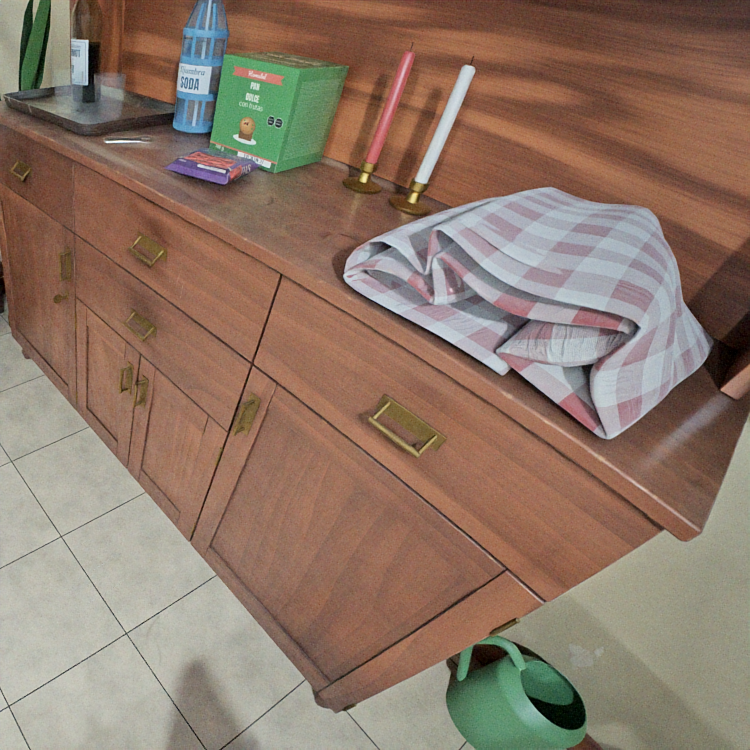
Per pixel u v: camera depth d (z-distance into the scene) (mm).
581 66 521
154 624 1156
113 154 880
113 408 1277
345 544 729
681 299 435
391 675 735
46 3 1230
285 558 881
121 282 977
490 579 526
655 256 393
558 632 880
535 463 436
